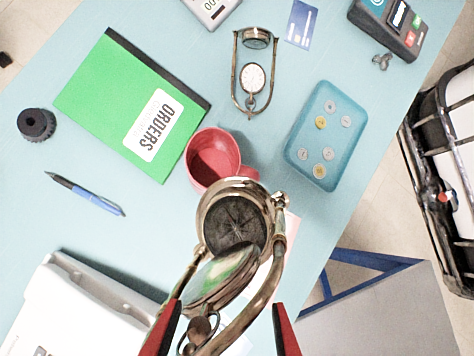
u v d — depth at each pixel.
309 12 0.546
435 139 1.356
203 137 0.417
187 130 0.467
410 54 0.547
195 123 0.471
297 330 0.552
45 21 1.339
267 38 0.471
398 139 1.565
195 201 0.470
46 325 0.385
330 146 0.517
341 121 0.525
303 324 0.555
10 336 0.387
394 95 0.557
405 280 0.602
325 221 0.503
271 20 0.531
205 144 0.456
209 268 0.146
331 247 0.499
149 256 0.448
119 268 0.439
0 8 1.313
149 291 0.442
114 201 0.449
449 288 1.496
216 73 0.501
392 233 1.508
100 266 0.435
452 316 1.510
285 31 0.534
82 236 0.435
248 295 0.465
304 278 0.485
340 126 0.525
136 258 0.444
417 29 0.551
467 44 1.738
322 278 1.205
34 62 0.453
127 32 0.484
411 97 0.563
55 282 0.362
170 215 0.460
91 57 0.455
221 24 0.514
